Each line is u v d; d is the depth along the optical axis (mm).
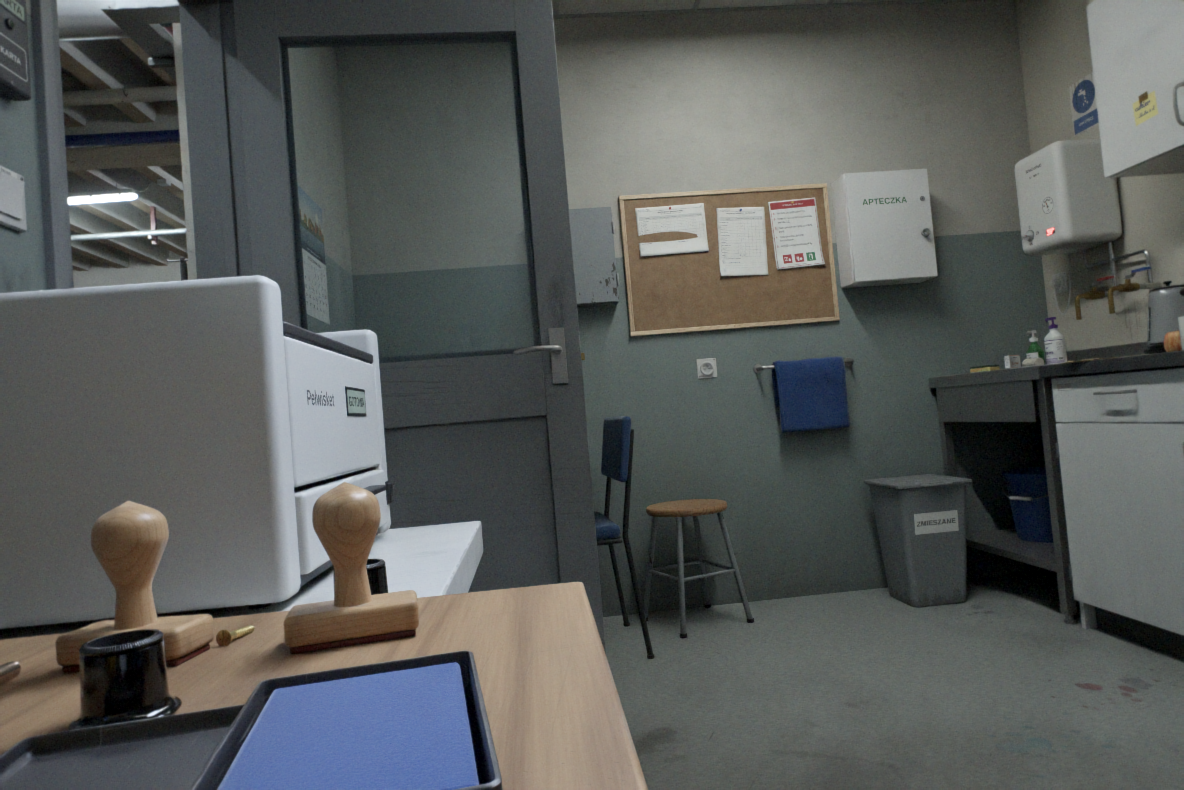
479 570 2033
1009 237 3426
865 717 2003
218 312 534
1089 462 2447
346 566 364
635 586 2637
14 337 525
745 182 3344
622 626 3052
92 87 4779
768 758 1819
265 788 185
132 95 4738
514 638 347
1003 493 3374
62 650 350
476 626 373
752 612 3098
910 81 3422
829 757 1798
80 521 523
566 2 3196
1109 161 2608
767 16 3384
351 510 359
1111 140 2592
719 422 3291
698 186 3327
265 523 530
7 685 339
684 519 3262
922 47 3433
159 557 365
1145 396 2203
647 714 2144
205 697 300
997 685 2142
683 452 3273
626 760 215
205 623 366
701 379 3293
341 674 269
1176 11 2303
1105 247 3056
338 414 696
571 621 368
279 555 531
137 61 4983
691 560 3257
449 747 200
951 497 2965
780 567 3284
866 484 3329
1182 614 2136
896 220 3232
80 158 5480
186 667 344
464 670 278
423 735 209
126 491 526
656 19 3344
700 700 2214
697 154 3333
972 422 3377
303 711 236
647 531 3247
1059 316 3351
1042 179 3018
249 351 534
